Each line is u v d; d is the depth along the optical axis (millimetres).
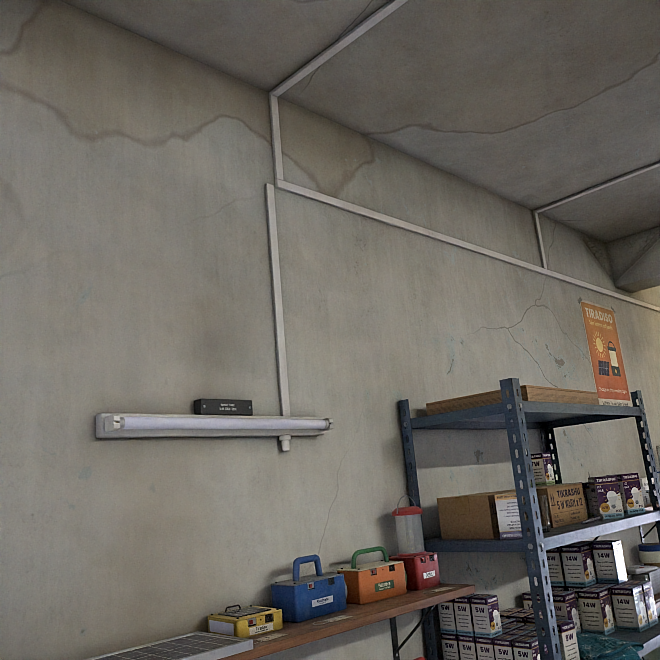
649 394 3528
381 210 2234
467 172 2610
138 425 1362
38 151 1420
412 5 1666
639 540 3031
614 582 2244
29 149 1407
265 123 1937
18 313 1311
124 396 1428
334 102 2057
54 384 1328
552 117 2256
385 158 2322
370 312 2069
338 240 2042
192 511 1477
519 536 1746
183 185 1673
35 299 1341
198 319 1610
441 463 2141
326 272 1970
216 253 1696
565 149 2491
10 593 1184
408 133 2279
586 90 2111
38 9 1500
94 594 1286
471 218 2642
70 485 1304
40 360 1320
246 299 1730
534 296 2864
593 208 3086
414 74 1951
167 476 1455
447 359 2300
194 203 1684
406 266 2259
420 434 2101
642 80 2082
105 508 1342
